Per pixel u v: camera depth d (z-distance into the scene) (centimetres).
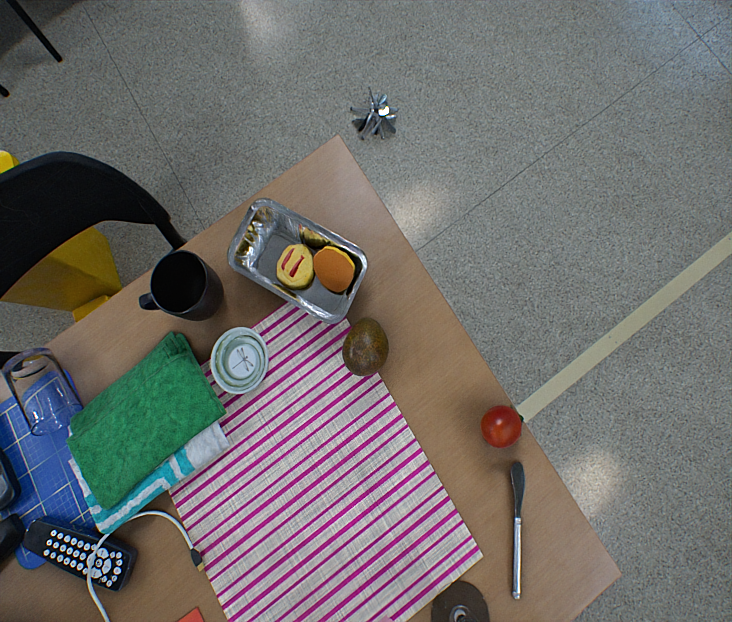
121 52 160.8
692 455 131.5
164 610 59.8
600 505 129.6
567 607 58.8
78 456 58.4
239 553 60.7
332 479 62.2
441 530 60.7
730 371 135.6
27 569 61.1
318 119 154.2
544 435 133.5
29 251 77.1
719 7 158.6
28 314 143.9
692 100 152.3
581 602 58.8
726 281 140.7
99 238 141.9
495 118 152.7
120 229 148.5
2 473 61.3
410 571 59.8
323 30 160.6
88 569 58.1
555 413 134.5
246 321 66.7
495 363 137.7
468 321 140.2
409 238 145.6
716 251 142.3
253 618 59.2
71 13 164.3
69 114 156.7
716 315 138.8
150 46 161.0
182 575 60.5
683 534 127.7
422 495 61.6
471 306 141.1
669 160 148.5
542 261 143.2
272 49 159.7
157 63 159.7
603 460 131.8
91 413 62.5
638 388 135.3
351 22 160.9
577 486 130.6
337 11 161.9
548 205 146.6
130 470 57.7
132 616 59.8
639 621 123.9
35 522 59.7
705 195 146.0
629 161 148.8
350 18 161.3
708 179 147.0
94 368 66.0
